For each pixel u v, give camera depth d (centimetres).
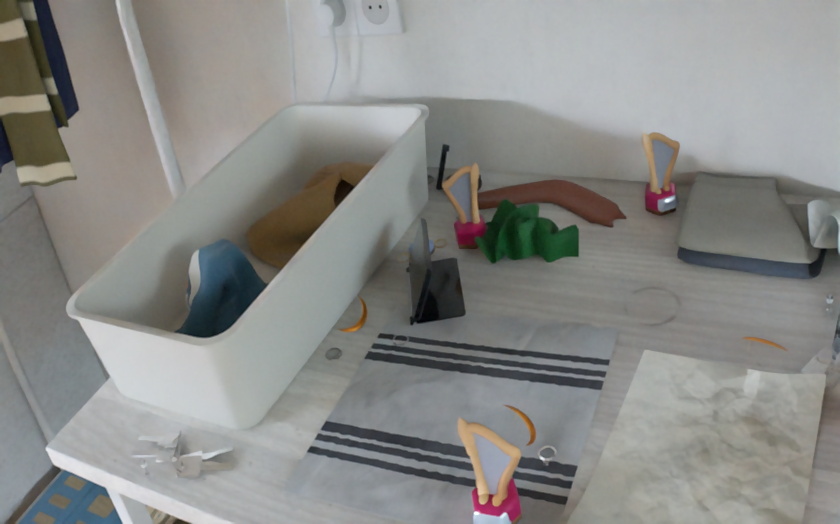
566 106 121.9
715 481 75.5
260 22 141.1
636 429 83.2
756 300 94.9
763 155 110.7
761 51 103.9
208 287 101.1
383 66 133.8
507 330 100.3
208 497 87.7
